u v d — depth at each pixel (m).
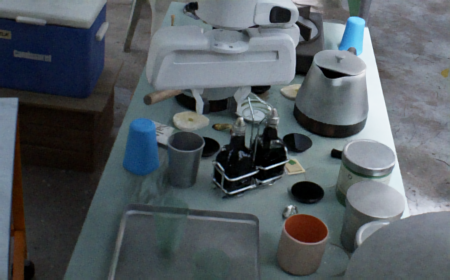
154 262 1.193
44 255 2.138
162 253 1.217
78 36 2.369
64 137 2.488
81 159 2.531
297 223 1.273
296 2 4.430
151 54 0.923
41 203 2.353
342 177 1.430
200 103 0.974
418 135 3.245
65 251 2.175
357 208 1.275
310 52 1.889
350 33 2.073
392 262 0.557
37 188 2.419
